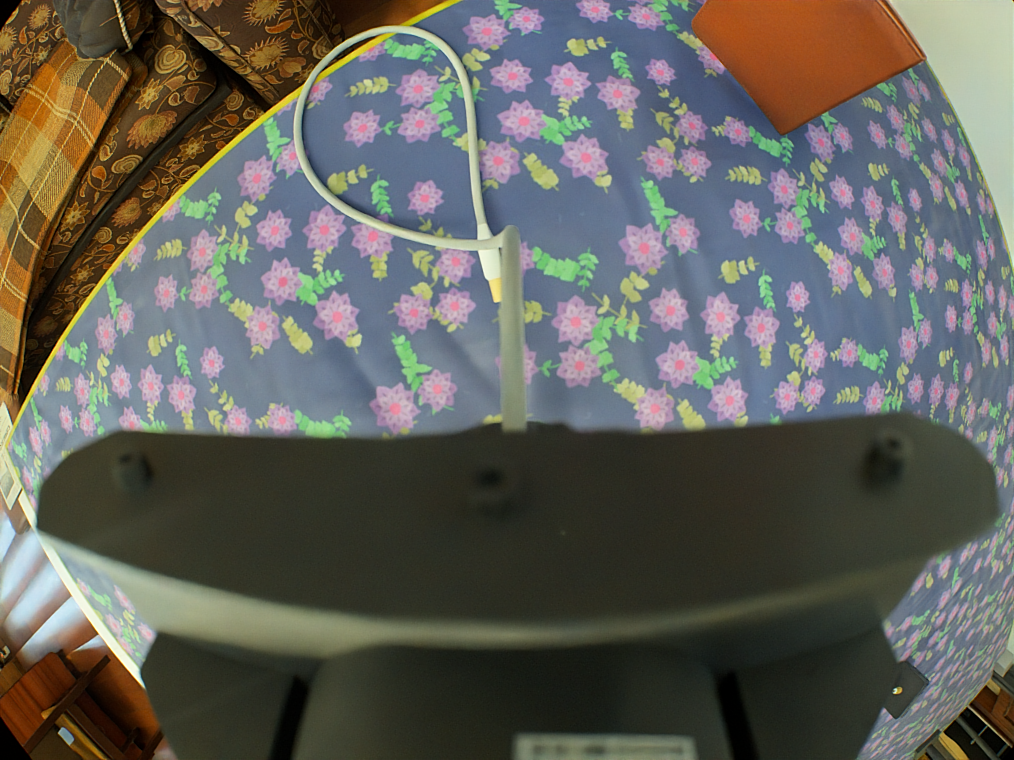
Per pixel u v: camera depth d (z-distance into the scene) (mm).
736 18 196
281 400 258
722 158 251
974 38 163
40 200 520
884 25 115
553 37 238
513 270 113
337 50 228
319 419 261
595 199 252
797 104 214
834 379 272
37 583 1114
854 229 260
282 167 241
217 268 246
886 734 350
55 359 245
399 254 251
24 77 444
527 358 262
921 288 268
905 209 260
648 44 240
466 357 260
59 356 245
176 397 255
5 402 658
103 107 502
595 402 266
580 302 259
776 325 266
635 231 255
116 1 360
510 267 114
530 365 262
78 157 531
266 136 237
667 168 251
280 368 256
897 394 277
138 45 539
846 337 269
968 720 645
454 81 239
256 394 257
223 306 250
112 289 242
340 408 260
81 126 511
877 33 123
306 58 766
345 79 236
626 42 239
